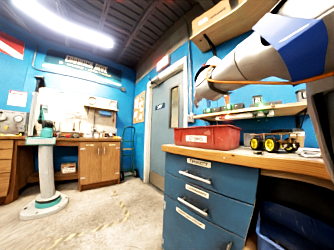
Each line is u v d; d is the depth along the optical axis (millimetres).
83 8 1183
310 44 55
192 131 535
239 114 592
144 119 2132
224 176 368
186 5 1206
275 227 338
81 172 1416
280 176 237
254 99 571
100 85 2133
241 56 112
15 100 1159
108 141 1729
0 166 815
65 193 1253
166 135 1656
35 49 1281
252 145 436
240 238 274
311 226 304
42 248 533
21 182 977
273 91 590
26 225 659
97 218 928
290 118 503
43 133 939
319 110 99
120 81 2430
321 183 176
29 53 1239
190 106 1223
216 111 752
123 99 2491
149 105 2037
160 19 1540
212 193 397
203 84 216
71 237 626
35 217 716
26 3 840
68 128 1721
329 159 80
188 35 1249
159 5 1260
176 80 1546
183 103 1410
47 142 923
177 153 549
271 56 76
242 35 727
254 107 512
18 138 901
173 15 1420
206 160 435
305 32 53
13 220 697
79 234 675
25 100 1241
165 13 1411
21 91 1201
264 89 642
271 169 239
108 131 1983
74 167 1612
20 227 647
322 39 53
